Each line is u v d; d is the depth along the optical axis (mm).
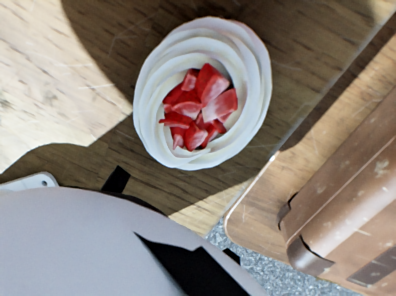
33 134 221
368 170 375
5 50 190
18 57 191
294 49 164
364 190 370
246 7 157
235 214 562
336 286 1185
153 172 222
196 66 138
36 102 206
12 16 178
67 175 238
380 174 357
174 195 231
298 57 165
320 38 159
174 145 157
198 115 151
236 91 143
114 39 175
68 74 191
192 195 228
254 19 159
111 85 190
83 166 230
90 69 187
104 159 223
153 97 148
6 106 212
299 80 172
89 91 195
